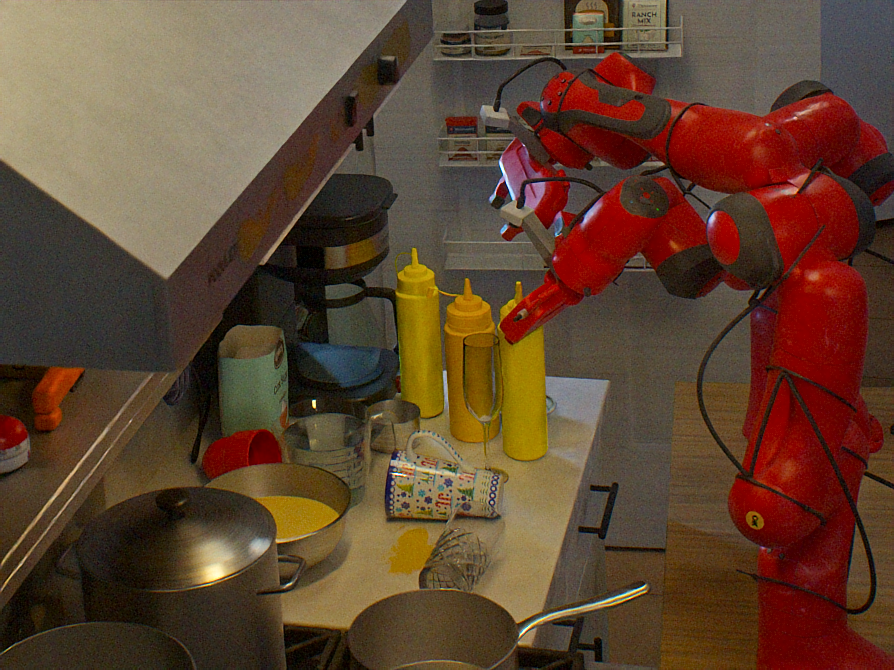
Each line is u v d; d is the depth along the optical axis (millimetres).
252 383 3018
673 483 3330
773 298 3408
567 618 2441
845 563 2647
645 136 2733
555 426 3117
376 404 3121
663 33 4128
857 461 2646
